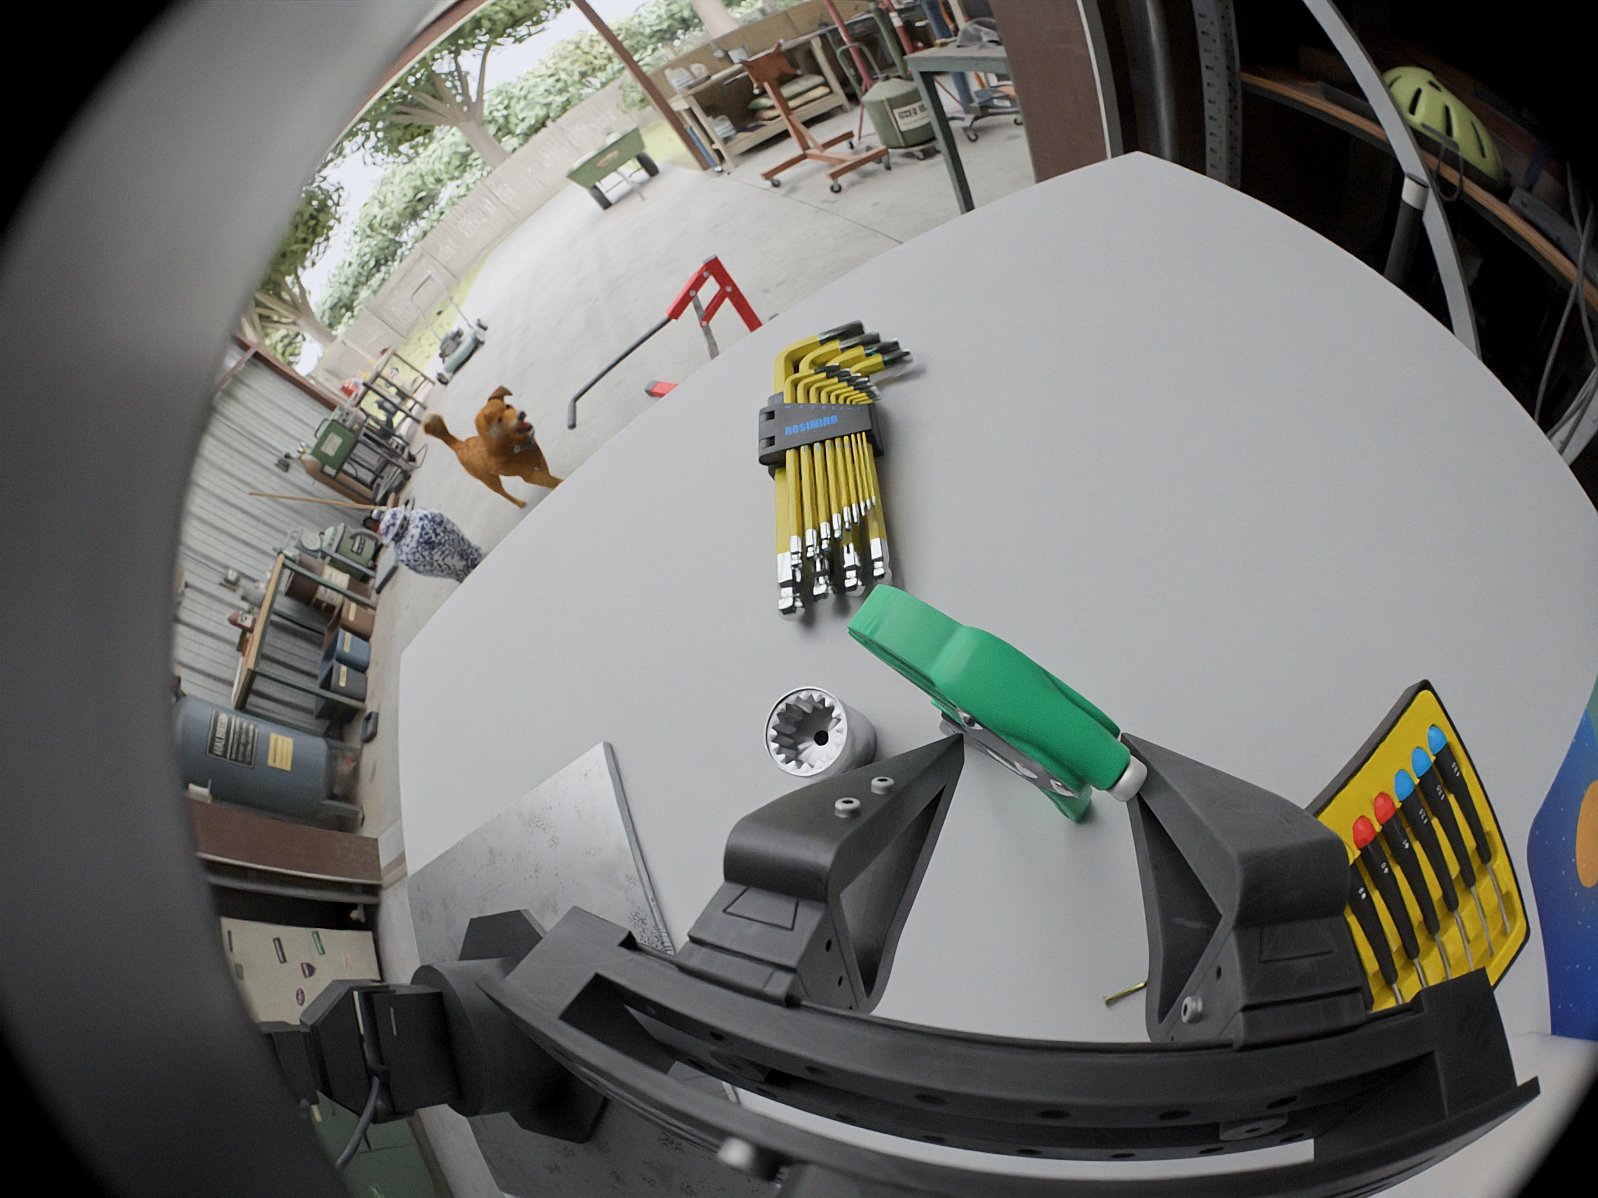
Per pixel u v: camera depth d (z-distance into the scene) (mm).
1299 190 596
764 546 367
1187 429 260
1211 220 294
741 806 306
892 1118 55
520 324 3690
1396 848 123
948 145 1009
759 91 1798
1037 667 100
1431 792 118
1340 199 599
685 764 333
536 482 1834
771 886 75
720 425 441
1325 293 223
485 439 1584
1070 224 362
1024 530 289
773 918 71
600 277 3161
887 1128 56
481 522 2360
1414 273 590
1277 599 208
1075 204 370
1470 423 137
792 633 332
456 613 552
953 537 307
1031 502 293
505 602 501
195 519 1847
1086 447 288
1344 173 503
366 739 2254
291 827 1507
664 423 482
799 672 321
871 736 277
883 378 379
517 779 402
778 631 337
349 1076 148
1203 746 208
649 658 378
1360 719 165
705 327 1584
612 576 430
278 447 2774
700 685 349
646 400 2017
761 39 2421
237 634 2053
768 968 63
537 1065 245
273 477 2691
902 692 289
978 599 288
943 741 129
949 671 104
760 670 333
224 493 2150
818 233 2037
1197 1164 116
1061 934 208
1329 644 186
